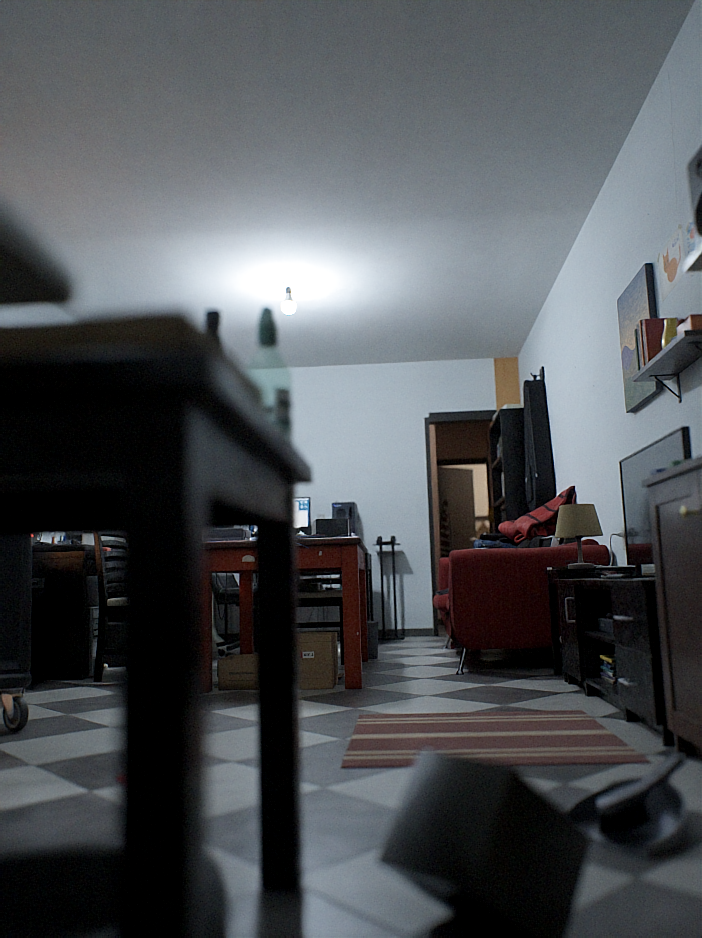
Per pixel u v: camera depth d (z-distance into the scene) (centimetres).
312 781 203.2
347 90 327.6
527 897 101.4
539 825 105.0
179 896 69.6
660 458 266.1
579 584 322.1
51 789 203.3
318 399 741.0
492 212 441.4
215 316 148.0
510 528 534.3
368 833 160.0
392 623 706.7
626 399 375.0
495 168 393.9
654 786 159.6
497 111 345.7
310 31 291.9
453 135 363.4
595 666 330.8
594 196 426.4
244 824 168.6
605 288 417.8
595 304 440.1
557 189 417.4
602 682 315.3
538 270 527.5
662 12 287.6
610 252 405.3
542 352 607.6
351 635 377.4
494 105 341.2
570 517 383.9
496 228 461.8
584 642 332.5
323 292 555.4
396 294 563.7
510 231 466.4
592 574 381.7
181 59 305.1
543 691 347.9
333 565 383.0
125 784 71.3
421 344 685.7
